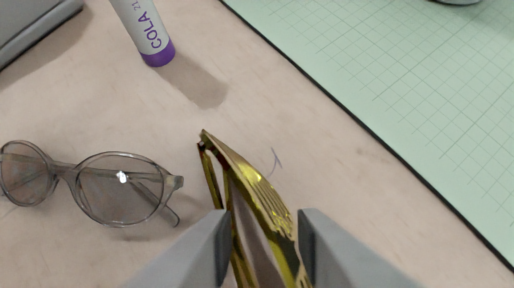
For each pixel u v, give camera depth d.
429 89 0.182
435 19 0.206
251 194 0.112
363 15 0.213
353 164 0.172
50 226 0.173
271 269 0.152
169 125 0.195
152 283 0.056
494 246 0.140
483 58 0.188
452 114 0.173
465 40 0.196
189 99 0.202
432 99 0.179
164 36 0.203
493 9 0.206
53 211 0.177
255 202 0.110
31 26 0.232
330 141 0.179
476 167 0.158
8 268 0.164
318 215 0.112
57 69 0.229
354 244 0.077
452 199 0.153
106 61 0.226
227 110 0.196
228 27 0.227
